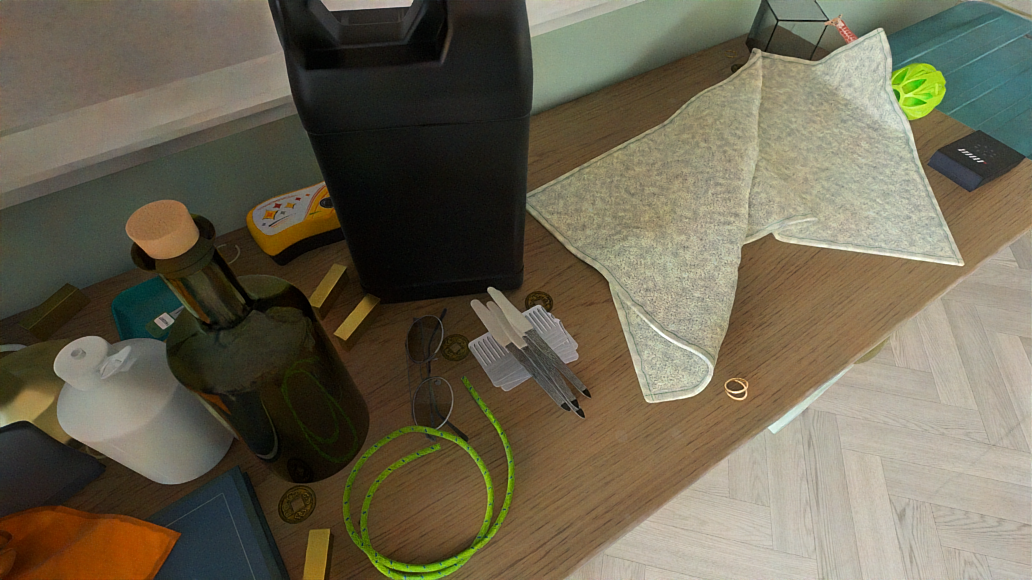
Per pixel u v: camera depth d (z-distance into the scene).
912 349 1.442
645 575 1.105
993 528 1.167
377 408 0.478
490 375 0.497
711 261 0.568
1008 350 1.442
